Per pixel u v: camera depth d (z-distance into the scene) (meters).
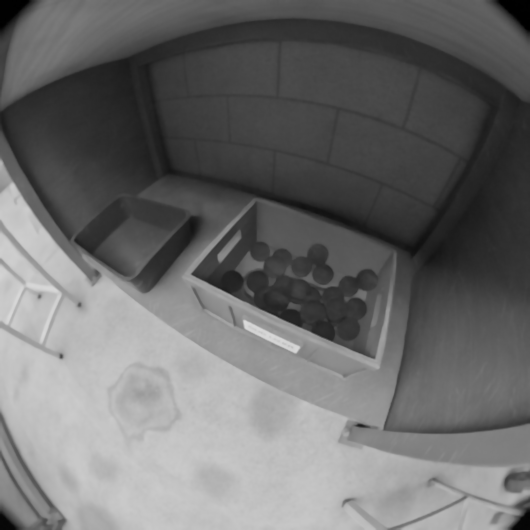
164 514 0.301
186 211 0.604
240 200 0.819
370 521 0.220
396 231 0.682
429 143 0.406
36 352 0.553
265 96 0.535
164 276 0.592
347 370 0.381
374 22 0.181
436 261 0.536
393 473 0.385
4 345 0.516
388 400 0.389
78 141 0.504
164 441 0.465
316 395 0.410
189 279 0.387
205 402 0.556
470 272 0.342
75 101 0.395
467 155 0.353
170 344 0.663
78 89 0.373
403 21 0.129
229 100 0.590
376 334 0.347
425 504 0.268
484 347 0.224
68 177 0.539
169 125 0.774
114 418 0.481
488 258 0.283
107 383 0.550
